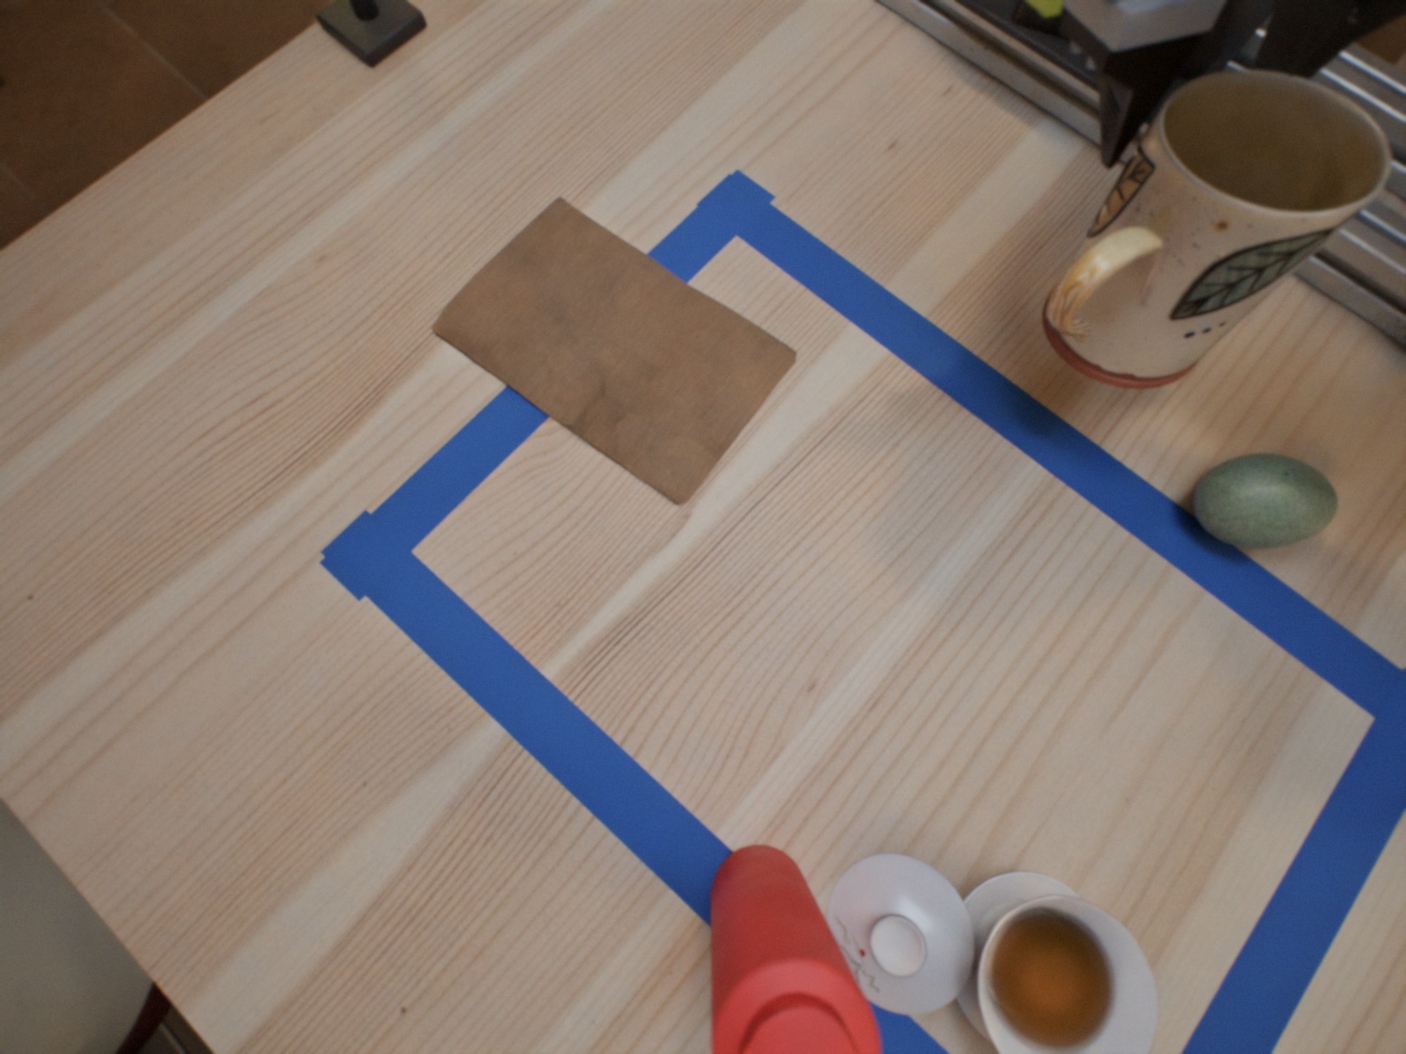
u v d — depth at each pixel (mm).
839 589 391
